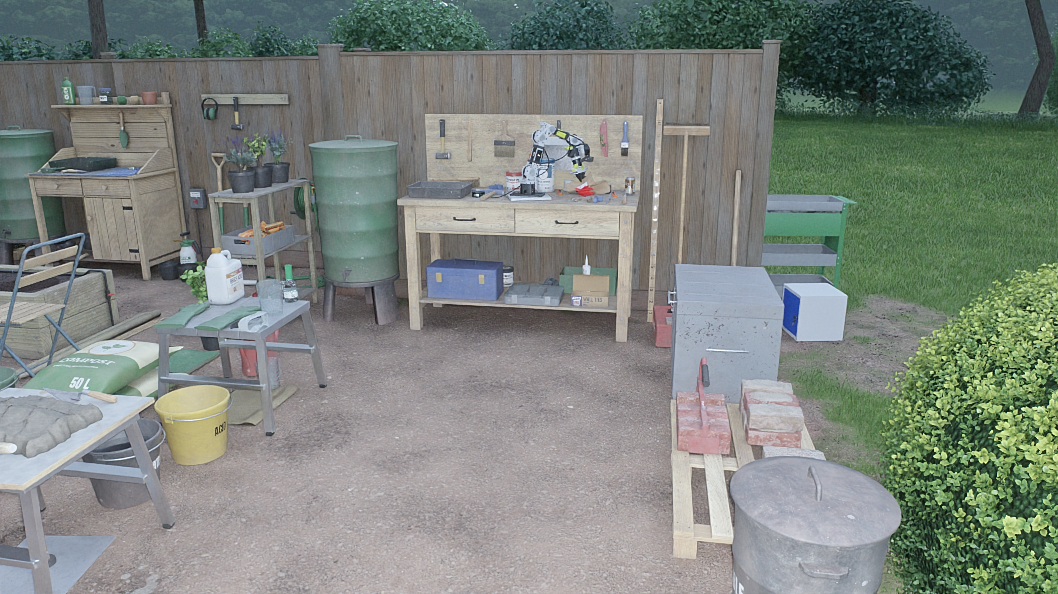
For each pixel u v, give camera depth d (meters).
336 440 3.371
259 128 6.172
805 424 3.523
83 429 2.344
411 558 2.535
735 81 4.730
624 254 4.476
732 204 4.949
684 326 3.544
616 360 4.334
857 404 3.737
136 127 6.276
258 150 4.764
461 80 5.031
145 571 2.457
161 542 2.616
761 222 4.943
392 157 4.813
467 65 4.991
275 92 6.065
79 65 6.301
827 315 4.604
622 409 3.688
